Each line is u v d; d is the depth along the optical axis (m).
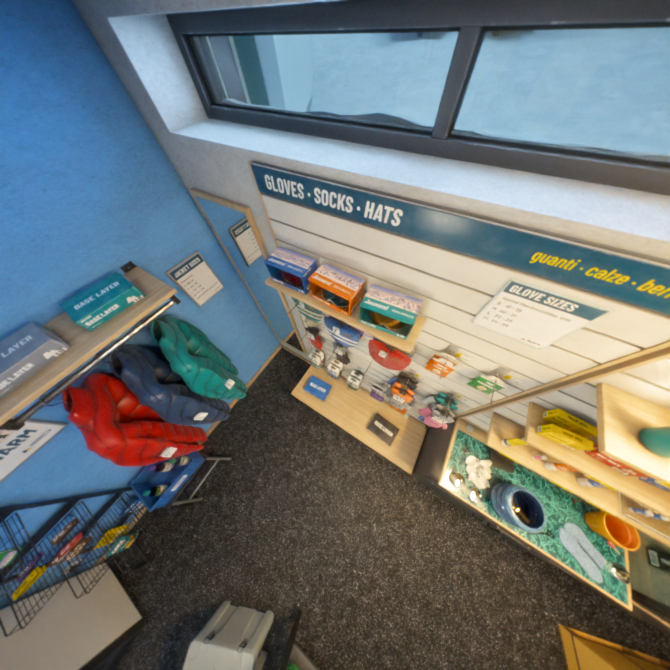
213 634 1.291
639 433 0.552
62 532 1.182
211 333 1.647
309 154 0.660
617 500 0.889
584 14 0.361
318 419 2.222
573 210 0.438
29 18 0.599
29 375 0.742
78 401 0.840
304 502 1.856
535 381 0.778
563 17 0.371
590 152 0.476
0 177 0.663
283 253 0.903
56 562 1.261
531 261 0.491
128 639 1.383
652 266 0.392
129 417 1.070
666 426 0.517
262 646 1.447
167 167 0.995
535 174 0.529
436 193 0.510
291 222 0.835
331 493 1.883
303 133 0.758
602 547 1.047
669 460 0.524
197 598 1.577
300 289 0.913
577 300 0.502
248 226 1.012
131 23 0.660
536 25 0.401
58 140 0.721
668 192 0.448
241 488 1.929
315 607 1.531
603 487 0.849
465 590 1.545
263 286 1.476
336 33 0.546
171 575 1.647
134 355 1.018
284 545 1.713
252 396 2.382
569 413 0.809
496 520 1.117
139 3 0.545
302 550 1.693
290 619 1.505
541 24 0.387
